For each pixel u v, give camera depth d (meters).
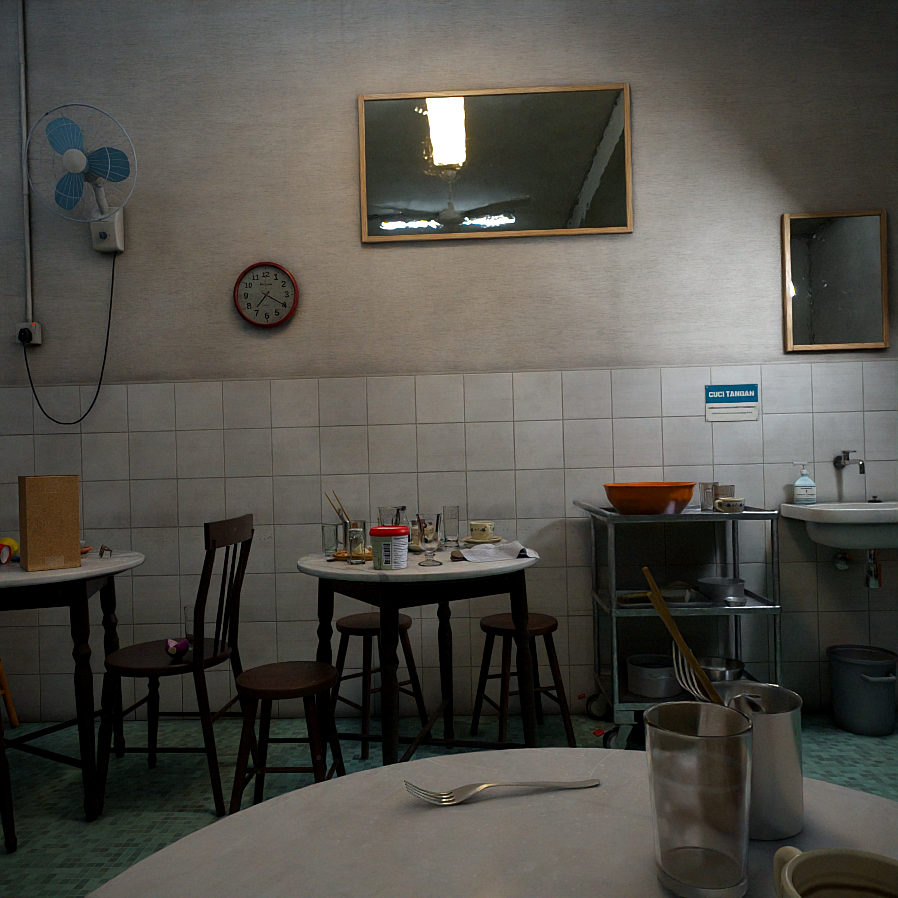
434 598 2.114
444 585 2.132
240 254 3.066
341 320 3.051
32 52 3.097
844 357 2.978
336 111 3.052
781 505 2.942
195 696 3.067
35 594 2.204
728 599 2.676
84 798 2.217
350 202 3.050
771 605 2.629
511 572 2.165
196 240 3.073
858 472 2.970
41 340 3.095
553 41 3.020
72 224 3.091
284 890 0.526
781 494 2.981
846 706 2.752
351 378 3.044
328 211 3.053
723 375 2.989
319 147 3.054
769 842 0.573
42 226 3.096
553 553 3.014
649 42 3.006
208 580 2.234
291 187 3.058
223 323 3.069
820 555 2.975
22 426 3.093
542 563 3.016
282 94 3.060
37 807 2.314
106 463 3.081
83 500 3.084
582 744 2.696
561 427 3.013
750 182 2.991
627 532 3.003
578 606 3.010
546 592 3.015
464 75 3.033
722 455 2.989
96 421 3.082
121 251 3.072
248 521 2.495
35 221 3.097
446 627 2.650
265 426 3.056
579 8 3.016
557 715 3.004
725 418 2.986
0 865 1.982
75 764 2.240
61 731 2.977
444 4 3.036
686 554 2.995
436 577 1.978
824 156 2.981
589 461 3.009
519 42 3.025
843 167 2.978
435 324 3.037
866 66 2.975
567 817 0.620
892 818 0.606
